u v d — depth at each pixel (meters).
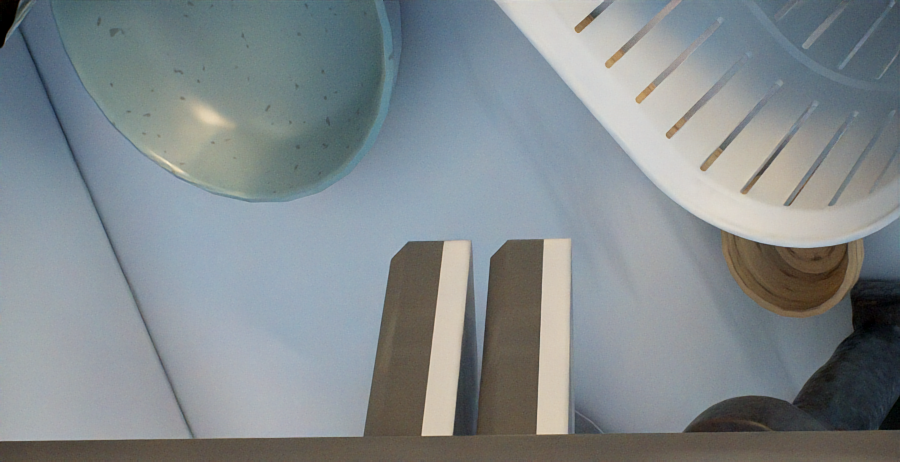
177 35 0.716
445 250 0.294
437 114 0.700
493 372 0.269
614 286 0.700
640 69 0.566
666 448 0.233
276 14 0.700
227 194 0.705
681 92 0.570
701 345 0.696
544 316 0.279
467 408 0.283
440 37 0.687
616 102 0.561
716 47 0.583
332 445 0.235
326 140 0.700
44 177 0.754
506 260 0.291
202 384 0.787
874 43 0.603
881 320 0.650
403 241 0.726
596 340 0.711
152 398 0.783
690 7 0.583
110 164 0.762
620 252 0.694
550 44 0.559
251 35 0.707
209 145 0.714
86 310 0.763
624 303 0.701
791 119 0.581
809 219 0.552
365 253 0.734
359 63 0.691
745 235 0.557
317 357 0.761
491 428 0.258
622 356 0.710
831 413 0.616
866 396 0.626
